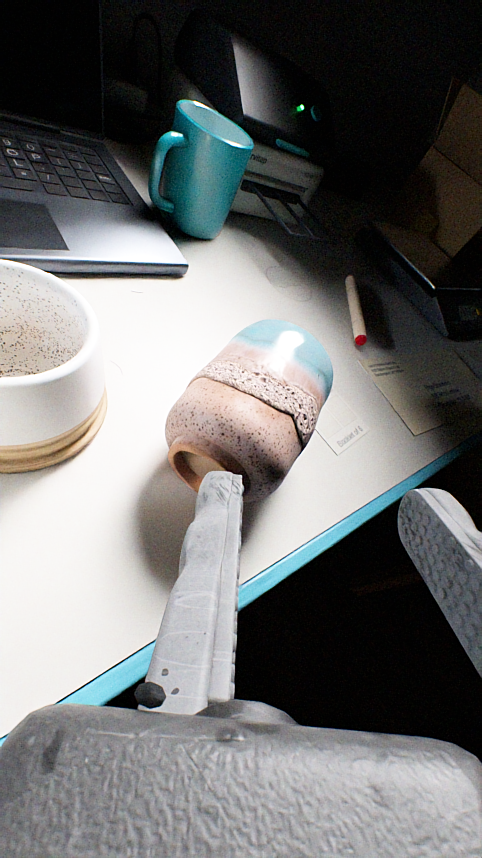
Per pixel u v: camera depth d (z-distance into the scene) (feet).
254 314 1.138
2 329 0.649
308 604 3.783
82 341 0.620
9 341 0.671
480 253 2.585
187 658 0.179
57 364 0.693
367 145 2.860
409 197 2.447
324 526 0.776
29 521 0.545
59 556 0.536
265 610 3.556
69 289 0.563
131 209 1.090
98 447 0.661
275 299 1.249
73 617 0.501
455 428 1.267
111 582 0.545
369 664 3.689
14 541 0.523
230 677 0.175
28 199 0.908
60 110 1.142
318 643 3.591
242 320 1.091
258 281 1.271
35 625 0.479
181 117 0.998
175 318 0.963
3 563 0.502
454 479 3.366
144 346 0.856
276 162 1.359
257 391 0.546
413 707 3.625
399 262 1.789
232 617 0.207
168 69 1.822
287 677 3.291
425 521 0.338
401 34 2.247
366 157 2.961
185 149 1.036
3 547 0.513
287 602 3.699
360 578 3.990
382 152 3.000
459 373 1.547
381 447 1.022
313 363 0.641
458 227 2.278
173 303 0.996
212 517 0.292
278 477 0.565
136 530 0.605
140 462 0.679
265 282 1.288
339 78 2.292
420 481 1.012
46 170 1.018
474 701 3.952
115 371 0.777
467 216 2.224
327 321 1.318
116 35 1.623
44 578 0.512
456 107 2.031
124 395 0.751
